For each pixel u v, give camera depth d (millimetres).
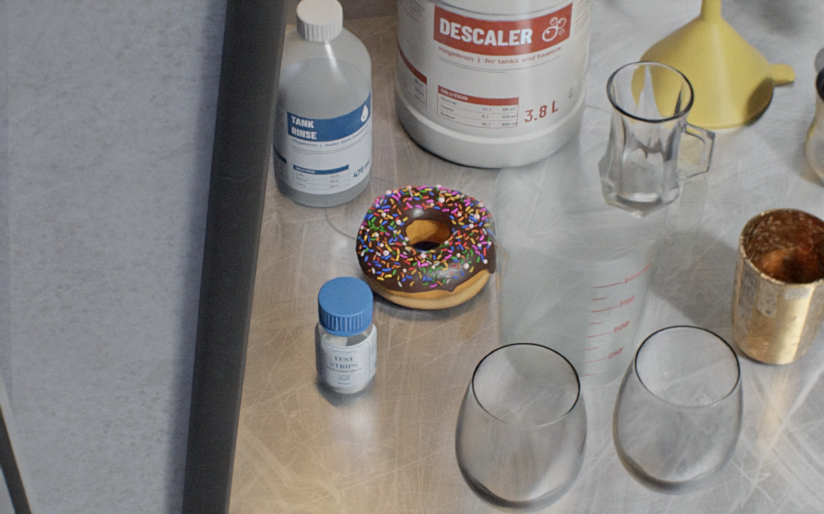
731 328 1443
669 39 1620
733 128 1603
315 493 1360
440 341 1451
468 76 1495
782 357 1421
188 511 1029
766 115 1614
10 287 903
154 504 1040
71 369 951
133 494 1031
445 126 1543
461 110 1522
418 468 1376
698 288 1488
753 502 1358
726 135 1597
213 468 995
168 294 921
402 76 1557
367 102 1484
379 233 1461
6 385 954
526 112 1523
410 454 1384
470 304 1475
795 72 1649
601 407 1413
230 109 822
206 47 813
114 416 981
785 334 1399
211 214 873
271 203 1540
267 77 811
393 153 1578
